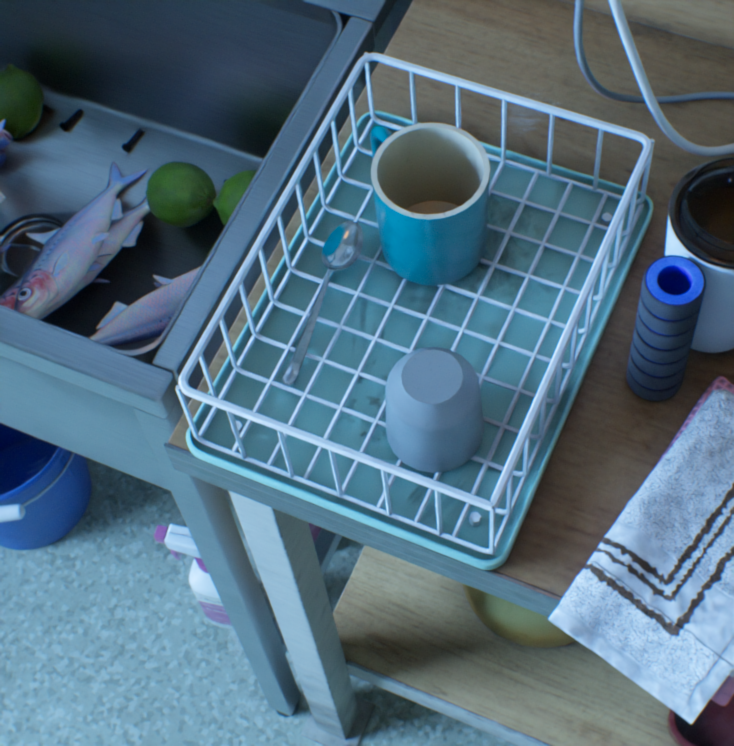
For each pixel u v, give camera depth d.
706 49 1.168
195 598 1.874
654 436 1.007
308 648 1.471
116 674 1.832
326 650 1.501
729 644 0.911
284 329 1.064
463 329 1.042
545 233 1.090
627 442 1.006
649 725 1.558
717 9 1.135
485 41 1.187
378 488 0.998
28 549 1.919
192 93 1.419
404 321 1.061
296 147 1.146
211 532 1.264
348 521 0.998
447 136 1.023
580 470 0.998
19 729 1.807
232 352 1.017
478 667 1.601
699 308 0.927
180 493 1.208
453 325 1.044
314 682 1.583
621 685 1.581
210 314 1.082
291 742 1.776
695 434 0.970
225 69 1.359
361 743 1.770
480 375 1.023
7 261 1.453
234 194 1.375
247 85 1.366
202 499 1.206
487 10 1.203
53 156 1.485
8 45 1.490
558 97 1.155
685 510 0.953
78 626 1.867
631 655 0.928
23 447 1.992
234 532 1.317
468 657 1.607
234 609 1.453
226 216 1.382
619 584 0.930
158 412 1.063
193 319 1.075
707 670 0.914
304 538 1.271
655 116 1.034
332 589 1.868
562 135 1.136
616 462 0.999
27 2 1.407
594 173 1.077
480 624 1.624
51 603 1.884
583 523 0.979
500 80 1.167
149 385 1.051
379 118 1.148
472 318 1.058
